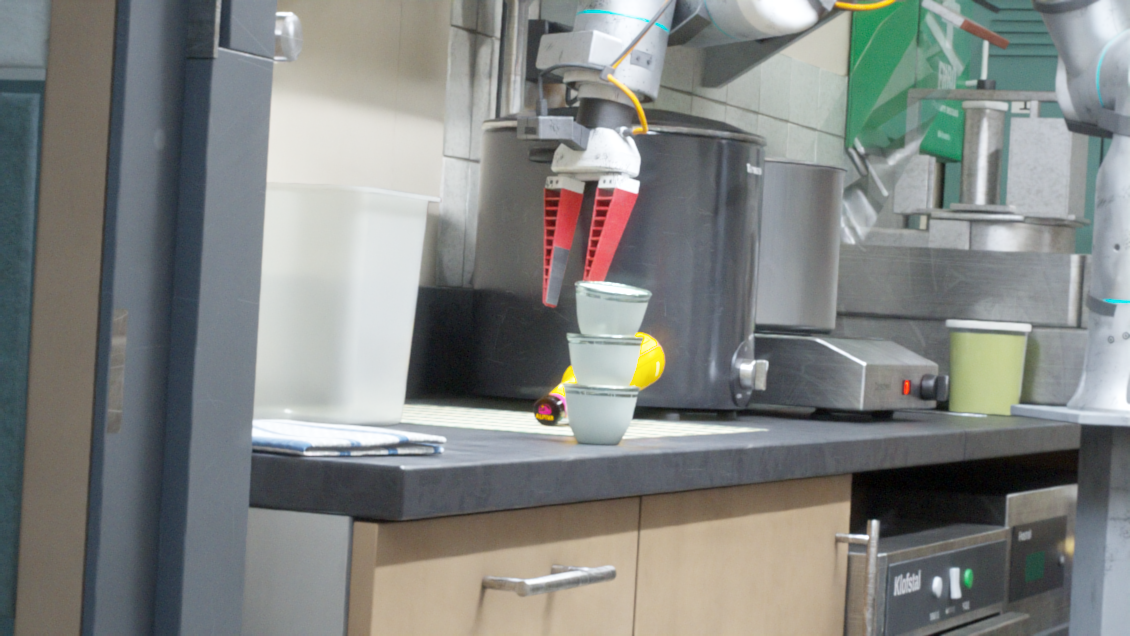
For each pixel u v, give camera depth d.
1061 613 3.828
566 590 2.107
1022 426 3.440
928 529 3.218
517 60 3.238
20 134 1.113
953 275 4.002
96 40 1.103
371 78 3.047
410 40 3.133
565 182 2.849
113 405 1.102
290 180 2.885
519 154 2.955
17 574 1.111
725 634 2.463
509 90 3.238
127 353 1.110
